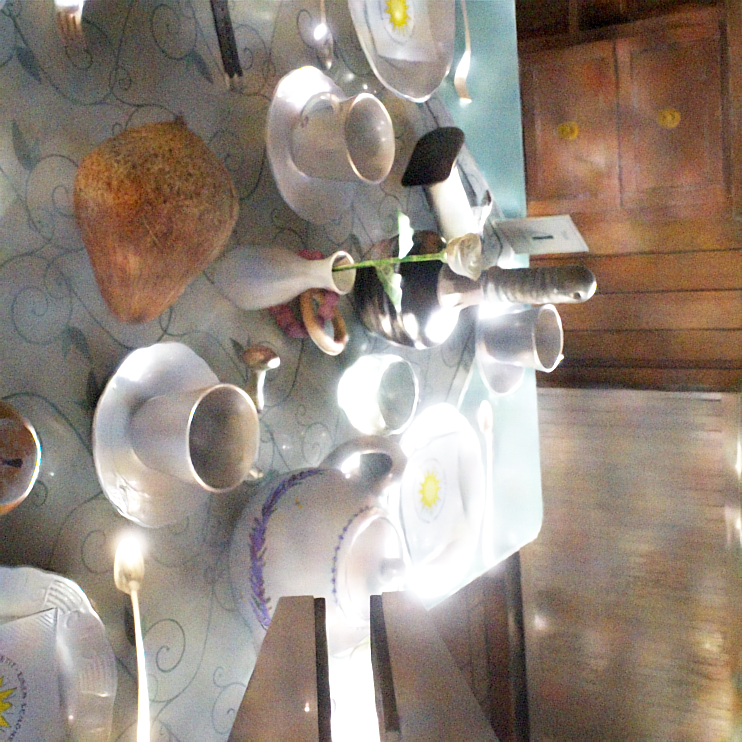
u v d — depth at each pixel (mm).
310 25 965
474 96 1238
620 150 2211
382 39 1049
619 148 2202
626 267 2638
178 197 679
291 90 917
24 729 693
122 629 776
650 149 2160
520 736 2902
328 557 807
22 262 699
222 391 768
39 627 696
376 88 1058
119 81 769
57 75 722
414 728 141
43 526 715
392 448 885
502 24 1299
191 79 833
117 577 765
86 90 743
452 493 1180
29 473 625
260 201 906
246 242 891
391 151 938
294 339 948
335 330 973
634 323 2648
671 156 2137
